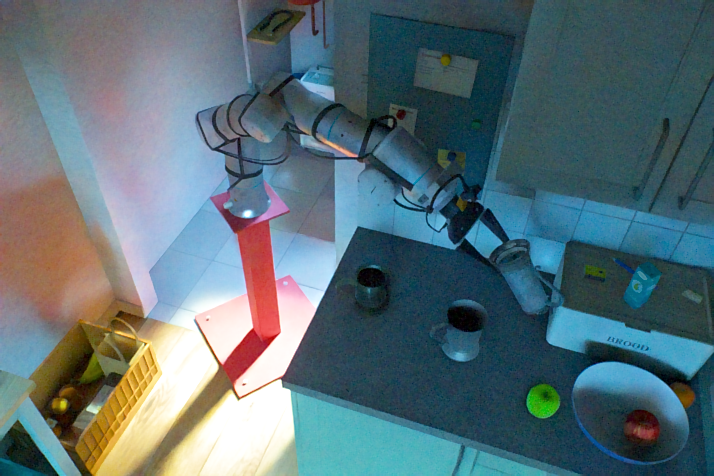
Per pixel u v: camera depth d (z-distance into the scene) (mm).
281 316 2798
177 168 3030
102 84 2355
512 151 1188
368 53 1524
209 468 2277
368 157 1505
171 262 3055
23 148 2054
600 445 1308
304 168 3645
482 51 1408
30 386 1687
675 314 1485
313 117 1512
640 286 1449
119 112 2494
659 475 1353
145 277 2707
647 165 1114
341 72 1587
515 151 1186
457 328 1598
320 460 1845
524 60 1059
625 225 1603
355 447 1713
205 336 2723
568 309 1495
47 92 2011
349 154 1518
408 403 1474
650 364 1532
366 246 1870
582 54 1019
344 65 1570
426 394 1493
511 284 1363
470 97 1496
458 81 1478
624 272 1586
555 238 1708
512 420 1446
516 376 1536
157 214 2953
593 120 1090
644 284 1436
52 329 2415
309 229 3252
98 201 2324
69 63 1962
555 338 1584
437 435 1444
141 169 2737
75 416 2411
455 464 1589
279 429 2399
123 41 2413
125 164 2615
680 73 987
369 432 1628
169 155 2931
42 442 1830
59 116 2071
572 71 1044
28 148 2075
